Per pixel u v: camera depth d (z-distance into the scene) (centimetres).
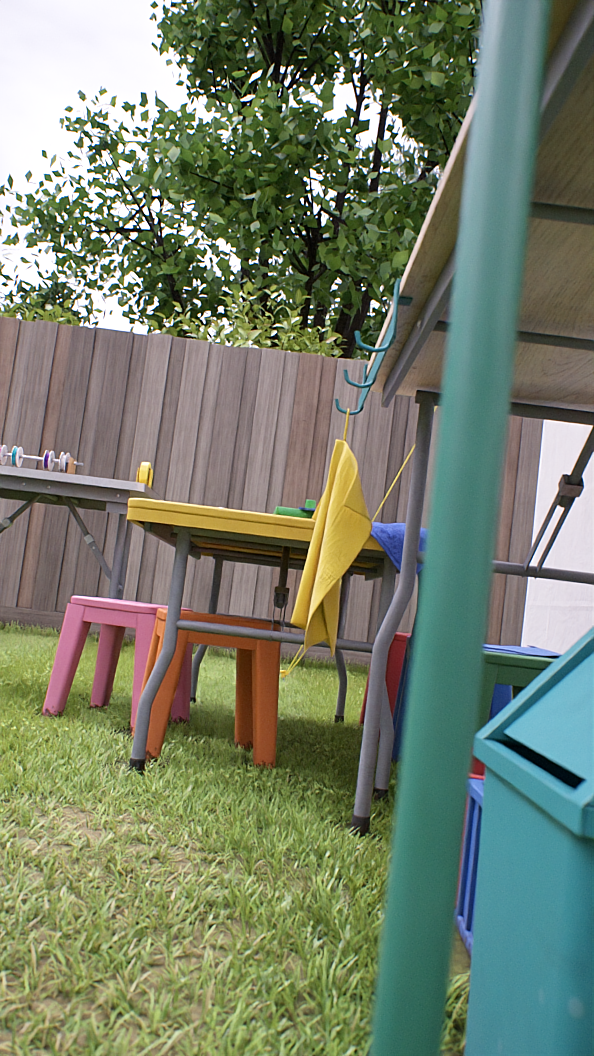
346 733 241.4
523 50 28.5
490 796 66.1
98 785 142.7
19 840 112.6
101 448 483.0
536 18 28.7
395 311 105.1
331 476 142.0
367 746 138.9
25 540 478.3
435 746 26.7
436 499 27.9
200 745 191.3
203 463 484.6
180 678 225.4
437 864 26.4
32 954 78.9
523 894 55.9
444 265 94.0
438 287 96.5
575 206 78.1
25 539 478.3
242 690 199.0
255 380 488.9
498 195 28.1
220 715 241.0
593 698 60.7
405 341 122.4
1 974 74.5
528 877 55.2
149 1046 67.0
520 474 485.9
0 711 211.9
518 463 486.5
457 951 94.5
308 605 141.5
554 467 285.9
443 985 26.4
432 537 27.8
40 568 477.2
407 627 478.2
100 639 231.9
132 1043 67.2
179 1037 67.0
